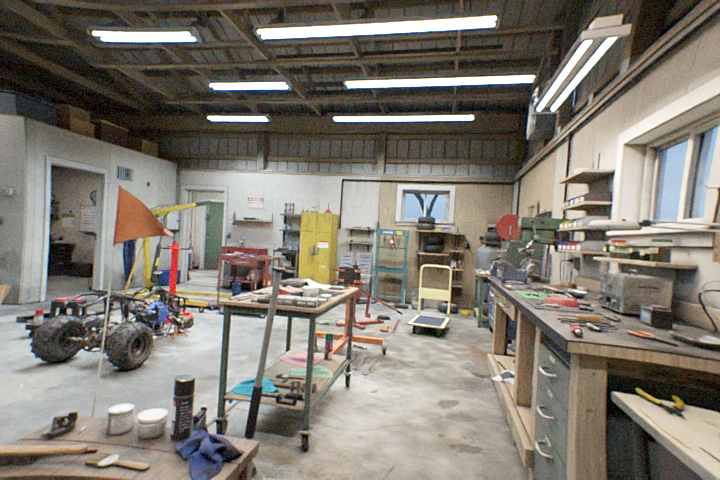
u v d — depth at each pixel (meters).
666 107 2.403
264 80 5.786
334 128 8.190
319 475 2.103
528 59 6.661
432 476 2.156
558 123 4.770
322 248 7.819
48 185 6.203
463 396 3.291
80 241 9.490
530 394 2.526
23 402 2.879
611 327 1.715
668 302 2.037
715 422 1.236
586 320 1.856
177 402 1.382
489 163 7.740
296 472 2.118
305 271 7.894
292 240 8.406
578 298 2.681
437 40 6.381
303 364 3.051
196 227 12.463
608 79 3.760
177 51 5.876
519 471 2.267
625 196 2.877
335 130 8.186
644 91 2.710
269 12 6.312
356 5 6.027
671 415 1.227
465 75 5.212
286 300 2.323
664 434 1.096
